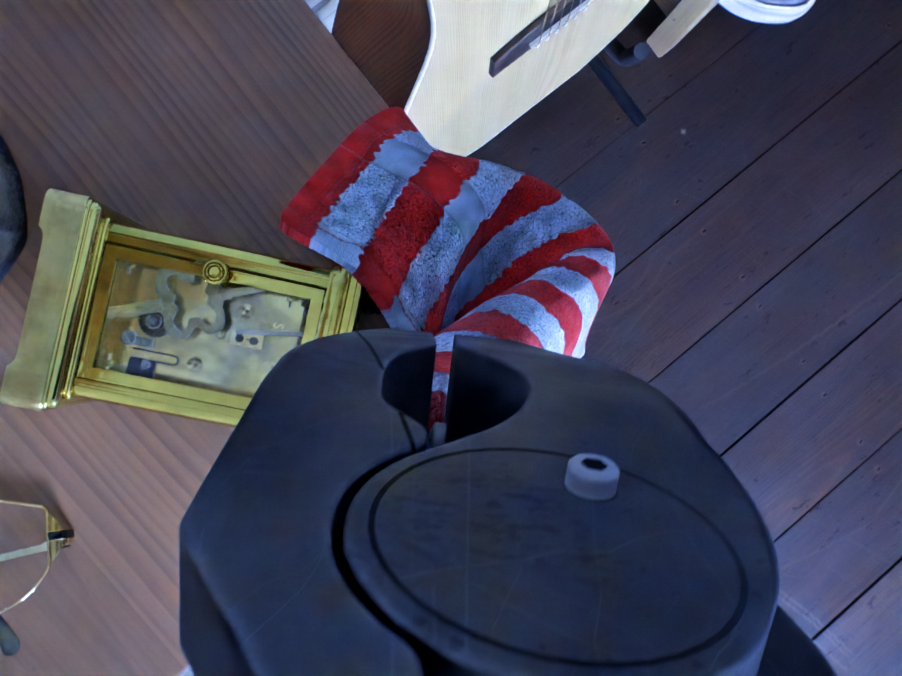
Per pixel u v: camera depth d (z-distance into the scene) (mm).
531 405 107
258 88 337
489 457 90
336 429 93
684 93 1006
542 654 58
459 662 57
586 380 122
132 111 331
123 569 328
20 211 318
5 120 325
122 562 328
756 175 1016
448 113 675
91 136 329
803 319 1021
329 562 67
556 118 987
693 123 1007
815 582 1018
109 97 330
